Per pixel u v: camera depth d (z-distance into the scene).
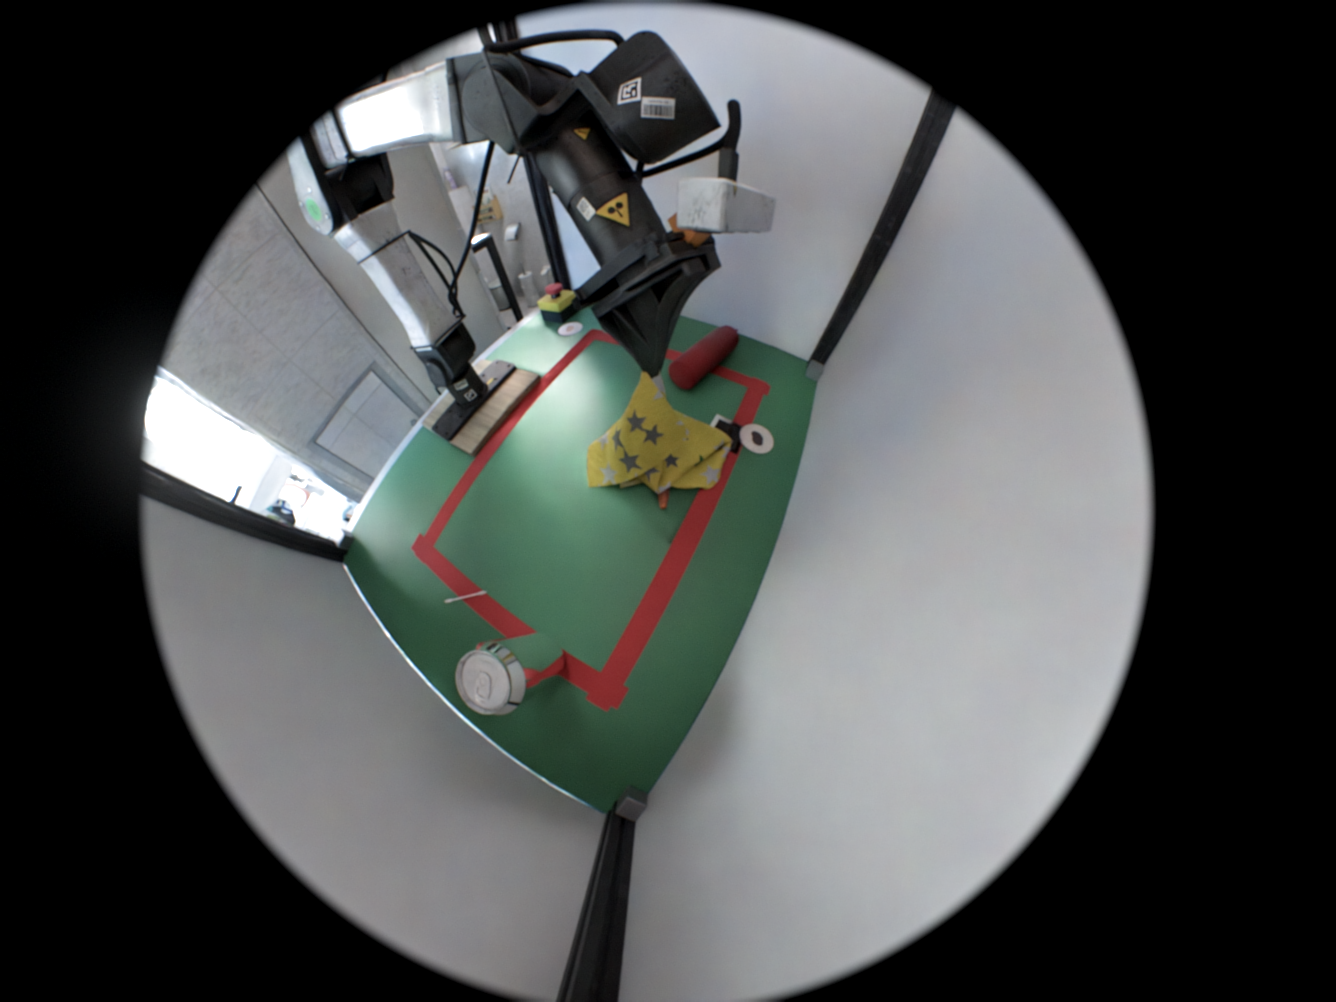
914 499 0.107
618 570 0.319
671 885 0.077
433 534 0.341
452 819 0.109
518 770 0.215
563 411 0.414
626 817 0.185
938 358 0.103
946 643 0.057
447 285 0.231
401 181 0.189
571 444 0.388
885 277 0.200
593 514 0.346
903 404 0.139
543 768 0.227
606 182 0.094
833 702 0.098
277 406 0.225
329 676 0.142
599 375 0.443
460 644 0.284
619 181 0.095
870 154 0.104
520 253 1.522
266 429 0.216
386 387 0.452
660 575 0.316
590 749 0.239
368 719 0.142
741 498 0.349
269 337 0.157
